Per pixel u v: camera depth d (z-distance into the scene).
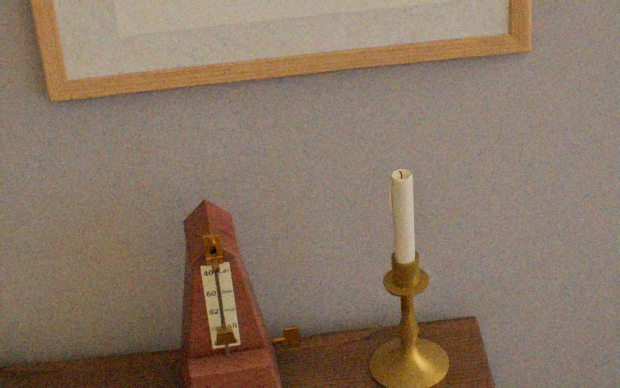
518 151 1.597
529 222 1.655
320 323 1.714
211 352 1.564
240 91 1.520
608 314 1.750
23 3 1.436
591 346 1.778
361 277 1.679
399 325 1.592
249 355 1.560
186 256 1.555
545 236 1.670
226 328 1.531
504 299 1.719
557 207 1.647
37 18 1.425
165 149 1.553
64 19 1.435
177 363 1.660
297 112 1.541
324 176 1.592
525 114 1.569
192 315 1.530
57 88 1.475
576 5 1.496
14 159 1.542
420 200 1.623
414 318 1.723
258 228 1.625
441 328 1.679
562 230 1.667
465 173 1.607
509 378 1.796
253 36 1.467
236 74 1.485
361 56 1.488
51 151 1.541
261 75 1.488
